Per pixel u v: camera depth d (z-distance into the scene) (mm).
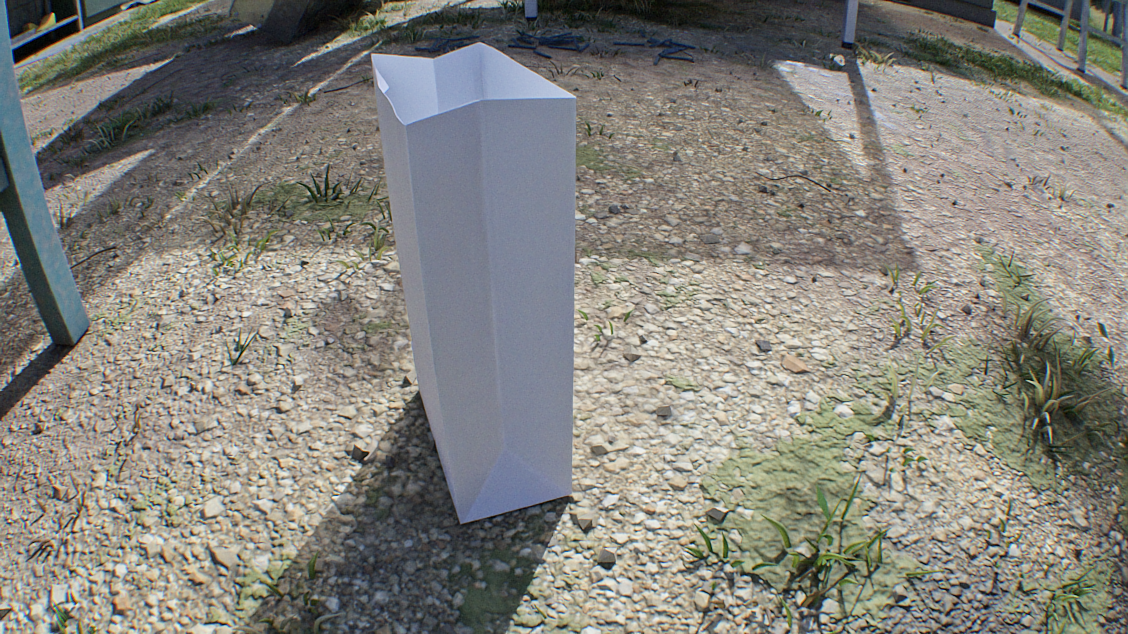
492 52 354
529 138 284
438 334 315
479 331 341
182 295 607
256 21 1570
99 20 3993
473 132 284
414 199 270
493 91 372
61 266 506
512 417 386
